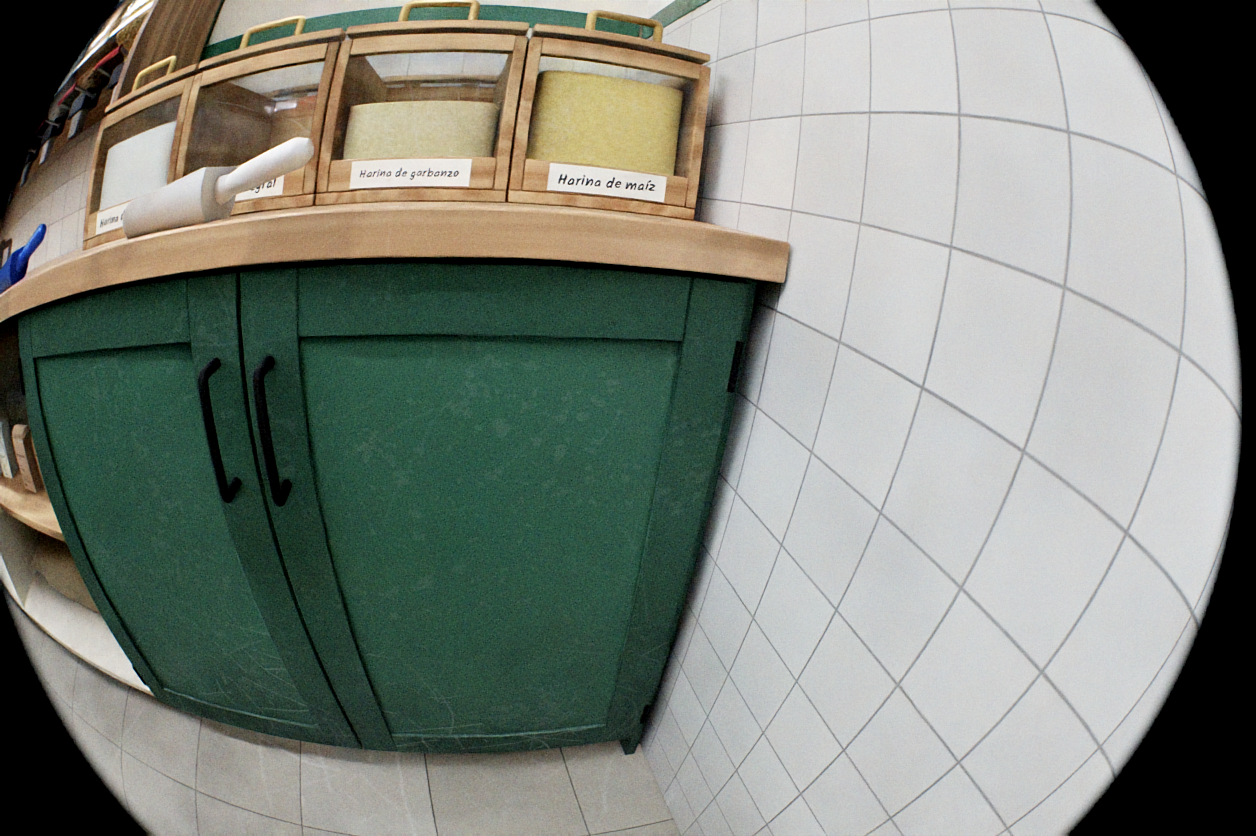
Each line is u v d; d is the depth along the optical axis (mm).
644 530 552
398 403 429
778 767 421
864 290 367
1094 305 165
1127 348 143
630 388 482
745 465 545
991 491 248
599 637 605
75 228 532
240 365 366
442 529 488
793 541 457
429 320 403
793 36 396
